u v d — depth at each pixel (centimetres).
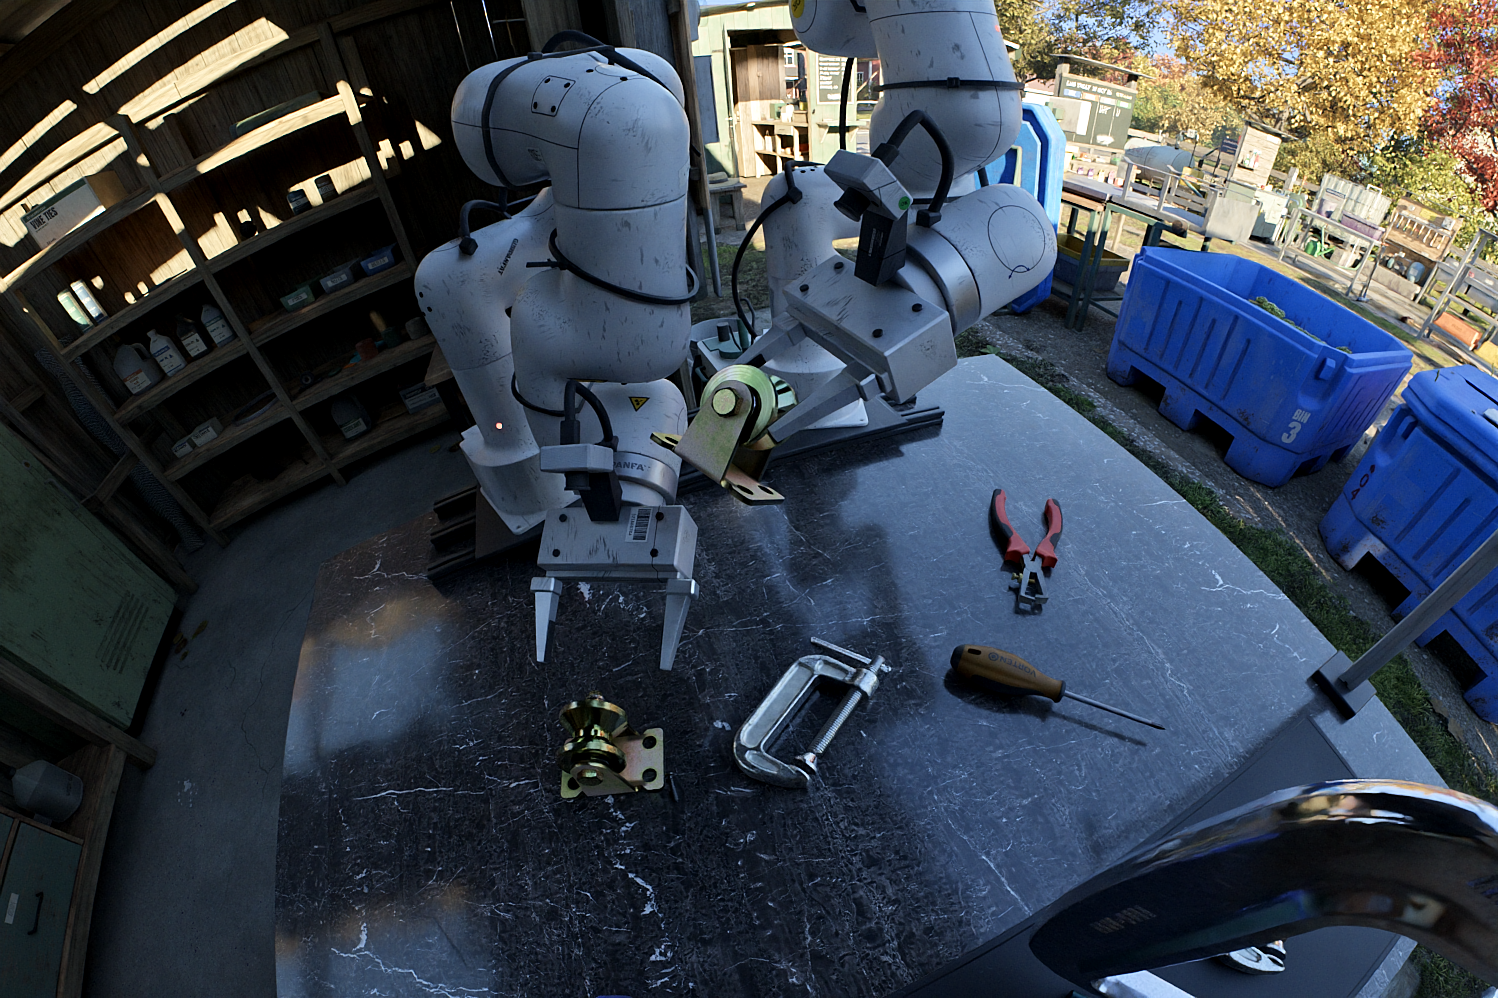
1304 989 27.6
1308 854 9.5
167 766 126.6
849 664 45.3
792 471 60.5
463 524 55.0
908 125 20.9
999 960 31.6
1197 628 46.8
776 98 579.1
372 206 161.8
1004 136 23.4
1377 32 550.3
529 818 37.8
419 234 177.3
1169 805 37.1
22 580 88.8
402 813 37.6
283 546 192.7
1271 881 10.9
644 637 47.4
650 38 179.7
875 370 27.9
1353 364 141.3
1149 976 23.6
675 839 37.1
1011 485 58.8
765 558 52.5
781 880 35.4
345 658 46.9
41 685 86.8
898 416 62.5
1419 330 438.6
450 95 142.8
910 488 58.4
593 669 45.6
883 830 37.3
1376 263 426.3
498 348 40.5
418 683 45.0
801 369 55.4
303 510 208.1
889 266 26.5
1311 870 9.7
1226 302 168.9
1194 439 217.0
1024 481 59.3
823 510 56.4
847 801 38.6
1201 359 191.9
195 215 119.3
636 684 44.6
